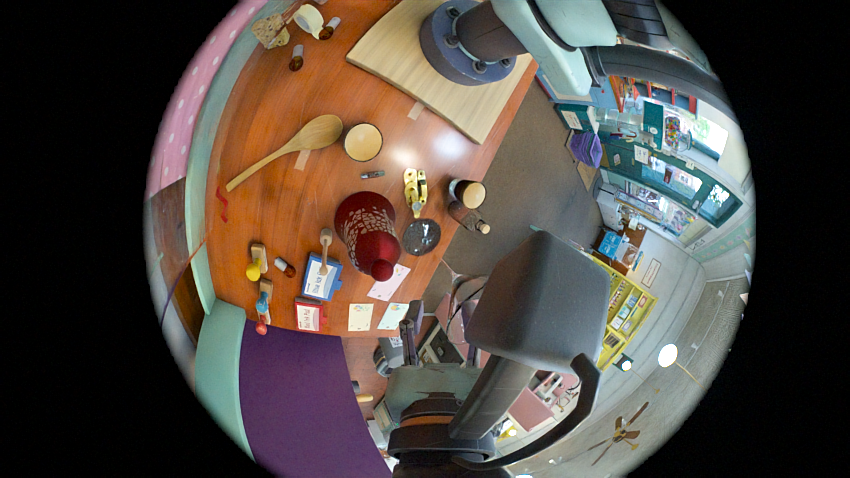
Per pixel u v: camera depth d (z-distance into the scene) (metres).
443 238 0.415
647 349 2.277
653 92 0.612
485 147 0.371
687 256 2.080
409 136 0.289
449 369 0.083
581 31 0.081
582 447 1.306
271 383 0.175
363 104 0.231
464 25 0.159
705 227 1.073
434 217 0.381
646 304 2.816
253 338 0.231
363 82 0.214
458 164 0.357
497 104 0.318
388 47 0.188
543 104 1.540
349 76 0.199
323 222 0.273
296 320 0.285
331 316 0.347
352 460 0.117
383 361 1.621
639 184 2.215
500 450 3.624
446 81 0.256
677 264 2.329
